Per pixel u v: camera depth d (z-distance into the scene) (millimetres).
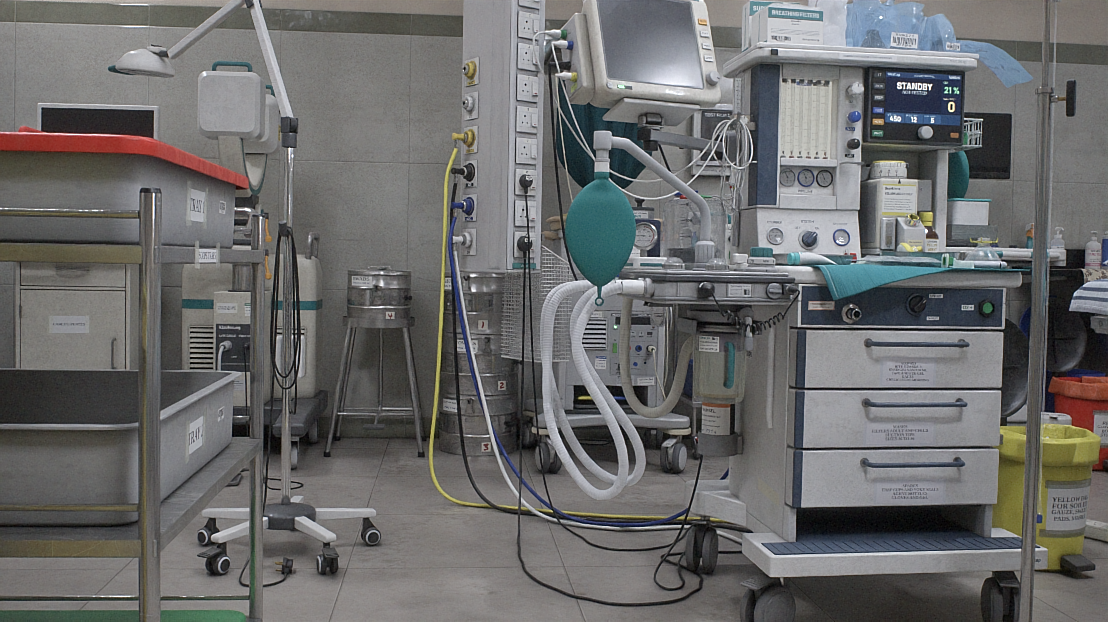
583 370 2196
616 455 4537
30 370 1777
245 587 2621
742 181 2538
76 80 4670
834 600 2606
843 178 2596
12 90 4644
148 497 1176
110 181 1210
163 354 4751
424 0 4810
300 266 4469
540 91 3456
